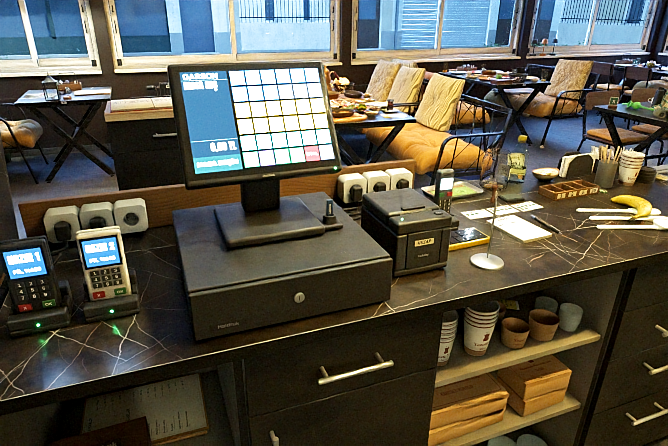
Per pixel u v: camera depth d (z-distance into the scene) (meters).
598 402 1.477
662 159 5.095
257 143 1.048
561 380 1.457
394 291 1.080
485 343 1.292
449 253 1.249
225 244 1.044
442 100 4.278
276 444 0.997
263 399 0.996
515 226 1.385
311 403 1.049
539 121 7.041
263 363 0.960
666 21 7.629
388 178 1.540
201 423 1.256
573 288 1.471
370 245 1.044
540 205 1.558
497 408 1.393
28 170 4.804
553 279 1.147
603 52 7.609
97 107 4.373
